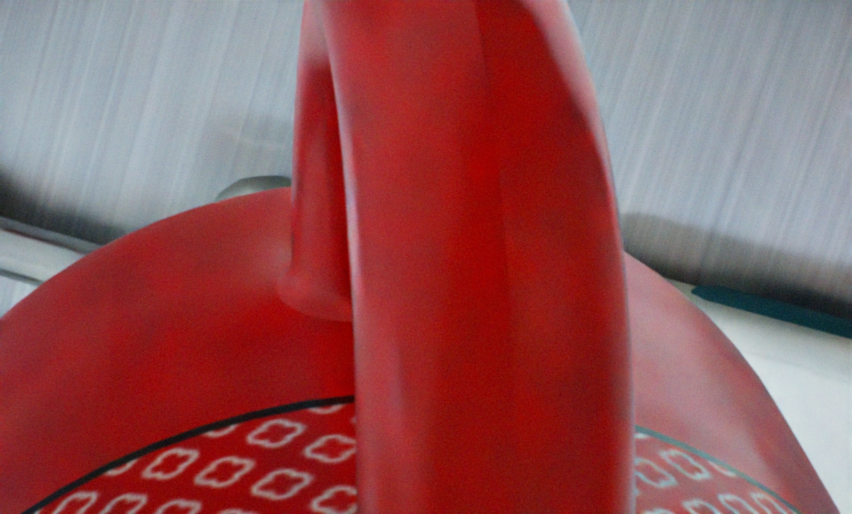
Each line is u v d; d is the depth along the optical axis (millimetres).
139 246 168
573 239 98
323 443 132
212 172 419
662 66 386
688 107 385
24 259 416
